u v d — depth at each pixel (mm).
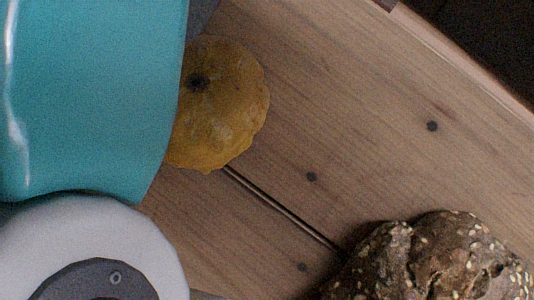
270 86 283
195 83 227
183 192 314
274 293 318
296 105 283
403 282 264
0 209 90
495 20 1026
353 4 261
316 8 266
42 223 88
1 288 81
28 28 87
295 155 291
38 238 86
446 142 269
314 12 267
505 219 273
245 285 322
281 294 318
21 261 84
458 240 263
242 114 228
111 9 100
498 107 258
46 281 87
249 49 280
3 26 84
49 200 93
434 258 263
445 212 273
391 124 274
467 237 263
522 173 264
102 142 101
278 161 294
